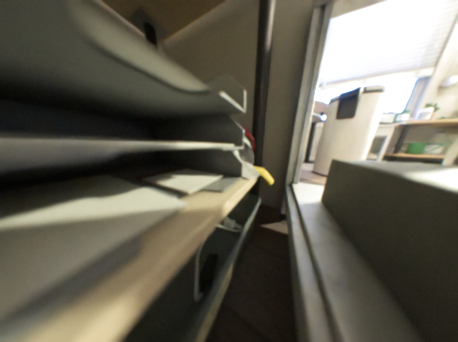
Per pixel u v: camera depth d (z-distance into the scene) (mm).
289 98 336
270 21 235
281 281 210
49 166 189
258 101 279
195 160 265
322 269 105
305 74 265
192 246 84
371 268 107
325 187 221
